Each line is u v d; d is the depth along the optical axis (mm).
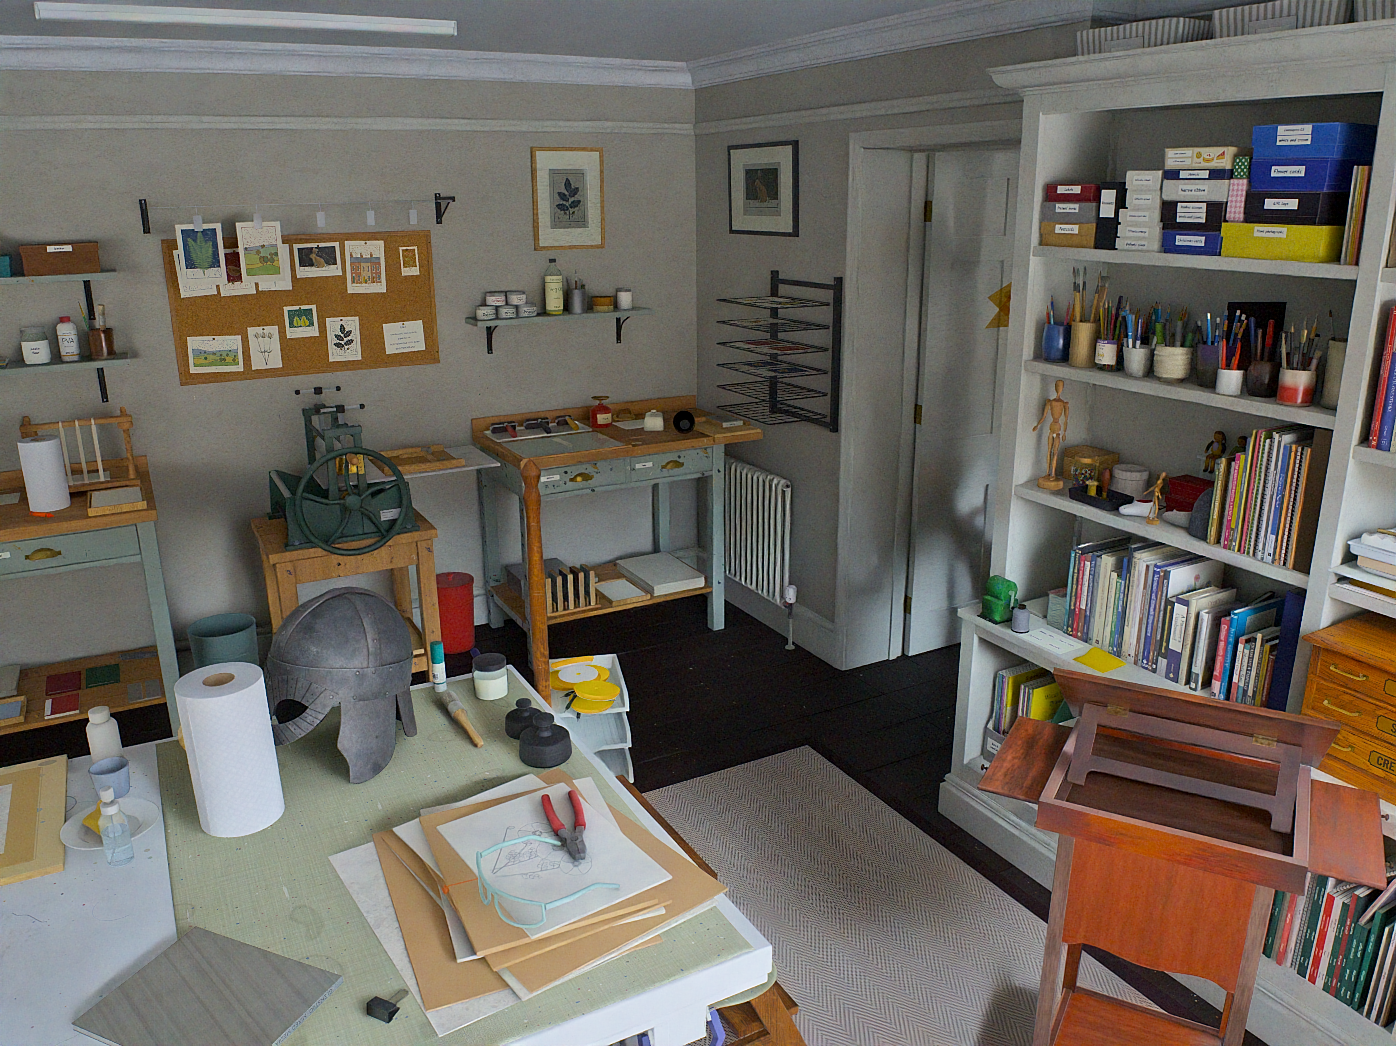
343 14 3174
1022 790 1922
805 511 4357
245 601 4247
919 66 3380
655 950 1322
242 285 3934
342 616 1692
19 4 2815
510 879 1402
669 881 1439
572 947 1310
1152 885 1793
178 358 3885
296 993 1229
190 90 3695
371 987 1257
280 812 1610
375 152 4055
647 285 4756
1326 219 2135
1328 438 2163
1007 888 2899
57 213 3593
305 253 4014
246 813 1555
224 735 1511
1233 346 2395
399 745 1826
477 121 4189
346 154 4006
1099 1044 2137
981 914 2795
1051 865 2876
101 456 3856
